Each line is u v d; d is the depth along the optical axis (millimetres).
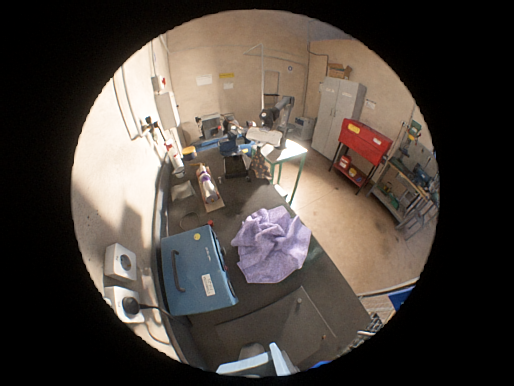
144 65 337
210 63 1392
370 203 1626
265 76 1963
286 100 700
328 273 363
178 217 544
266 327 237
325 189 1866
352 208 1581
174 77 1294
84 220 90
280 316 261
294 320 246
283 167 2262
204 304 229
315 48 1454
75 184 73
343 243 1231
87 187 113
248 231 449
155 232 377
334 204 1650
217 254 344
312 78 2131
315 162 2411
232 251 444
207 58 1293
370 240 1190
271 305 289
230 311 289
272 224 441
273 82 2122
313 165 2330
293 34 1227
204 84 1656
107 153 195
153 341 84
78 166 81
